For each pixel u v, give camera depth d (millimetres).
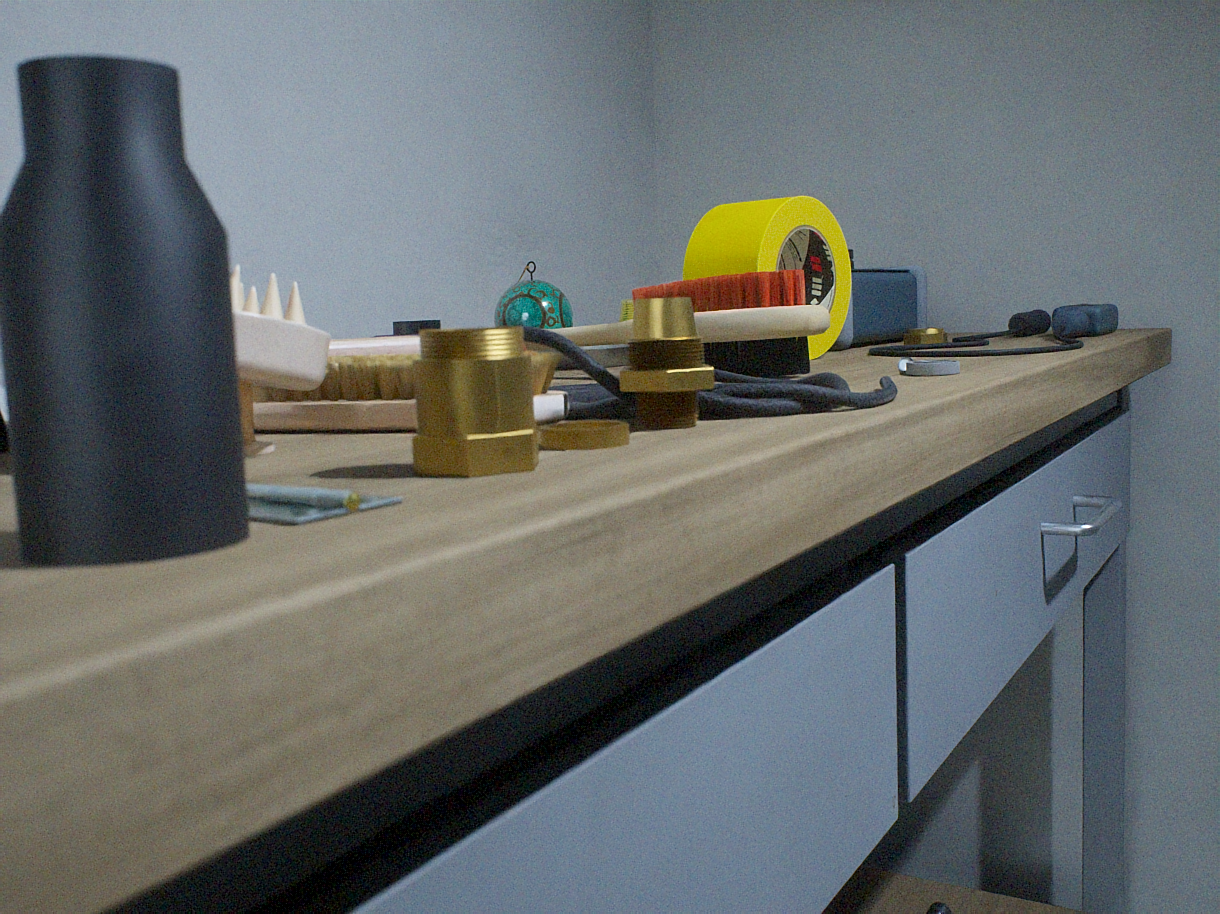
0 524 303
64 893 175
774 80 1613
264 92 1087
